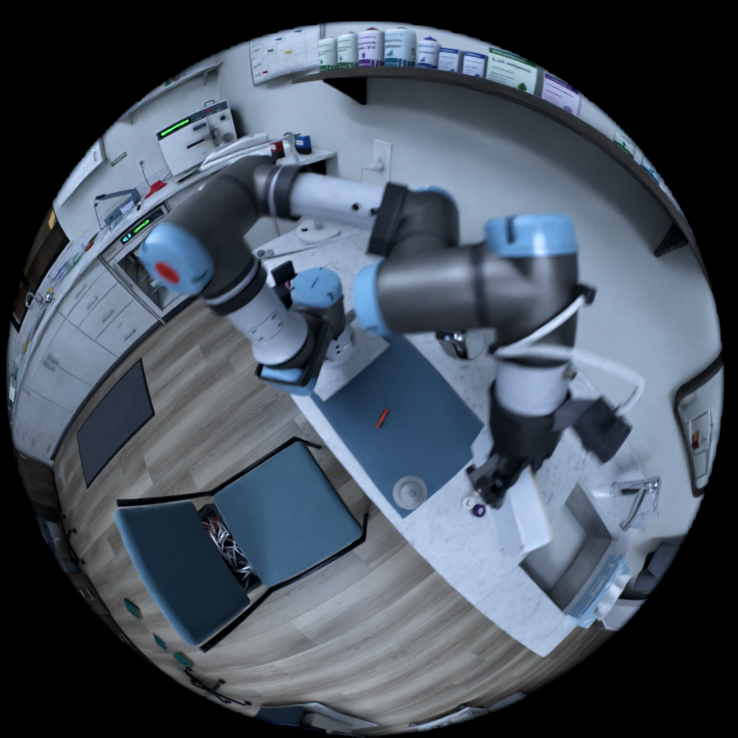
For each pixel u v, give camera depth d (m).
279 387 0.379
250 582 0.912
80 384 1.091
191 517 0.538
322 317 0.376
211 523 1.011
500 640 0.722
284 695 0.516
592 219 0.255
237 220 0.172
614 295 0.304
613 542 0.364
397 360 0.569
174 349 1.457
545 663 0.477
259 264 0.223
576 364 0.483
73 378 1.002
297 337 0.309
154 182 0.963
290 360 0.315
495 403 0.178
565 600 0.341
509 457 0.188
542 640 0.259
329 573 0.967
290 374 0.330
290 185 0.178
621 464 0.430
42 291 0.572
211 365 1.404
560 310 0.109
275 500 0.709
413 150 0.453
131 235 0.862
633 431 0.378
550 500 0.433
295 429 1.257
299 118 0.594
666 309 0.197
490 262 0.120
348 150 0.601
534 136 0.222
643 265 0.208
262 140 0.384
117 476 1.073
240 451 1.203
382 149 0.509
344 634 0.814
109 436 1.174
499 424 0.178
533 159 0.265
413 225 0.171
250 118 0.765
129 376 1.367
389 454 0.486
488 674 0.577
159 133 0.489
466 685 0.550
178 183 0.877
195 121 0.588
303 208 0.199
